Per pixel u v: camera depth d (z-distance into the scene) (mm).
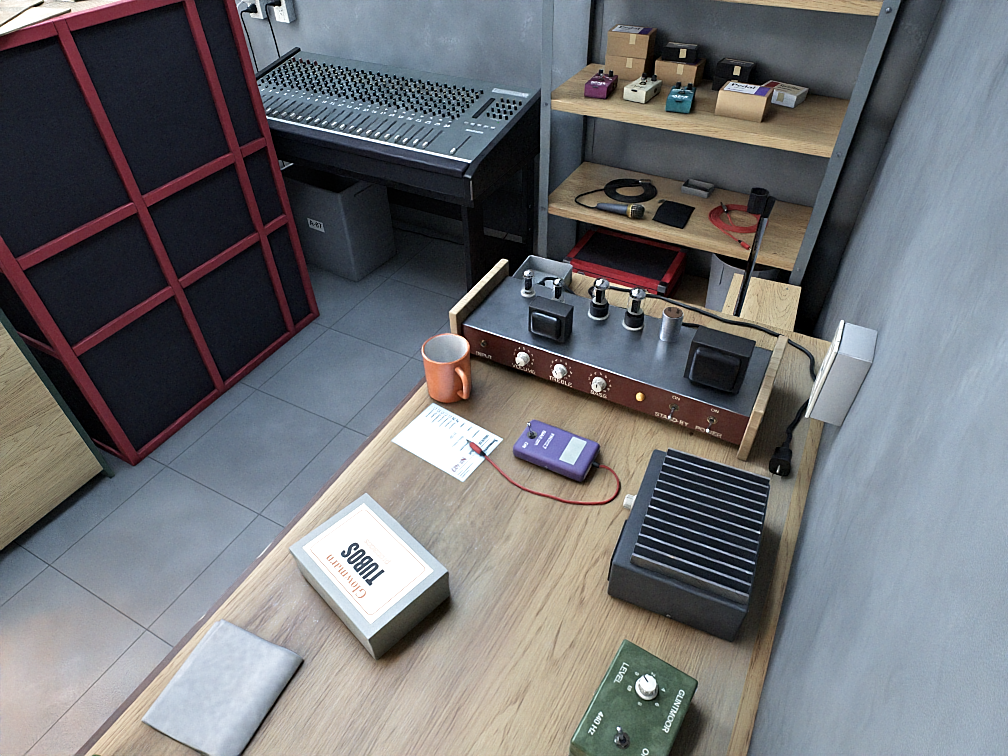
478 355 1147
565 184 2347
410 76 2425
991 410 330
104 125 1627
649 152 2350
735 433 971
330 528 833
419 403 1088
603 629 790
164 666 765
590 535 890
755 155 2178
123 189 1737
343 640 785
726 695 730
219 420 2179
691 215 2161
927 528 365
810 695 500
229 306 2193
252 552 1795
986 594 264
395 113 2253
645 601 790
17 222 1532
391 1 2473
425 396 1101
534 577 844
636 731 653
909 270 732
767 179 2208
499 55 2397
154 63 1705
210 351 2180
